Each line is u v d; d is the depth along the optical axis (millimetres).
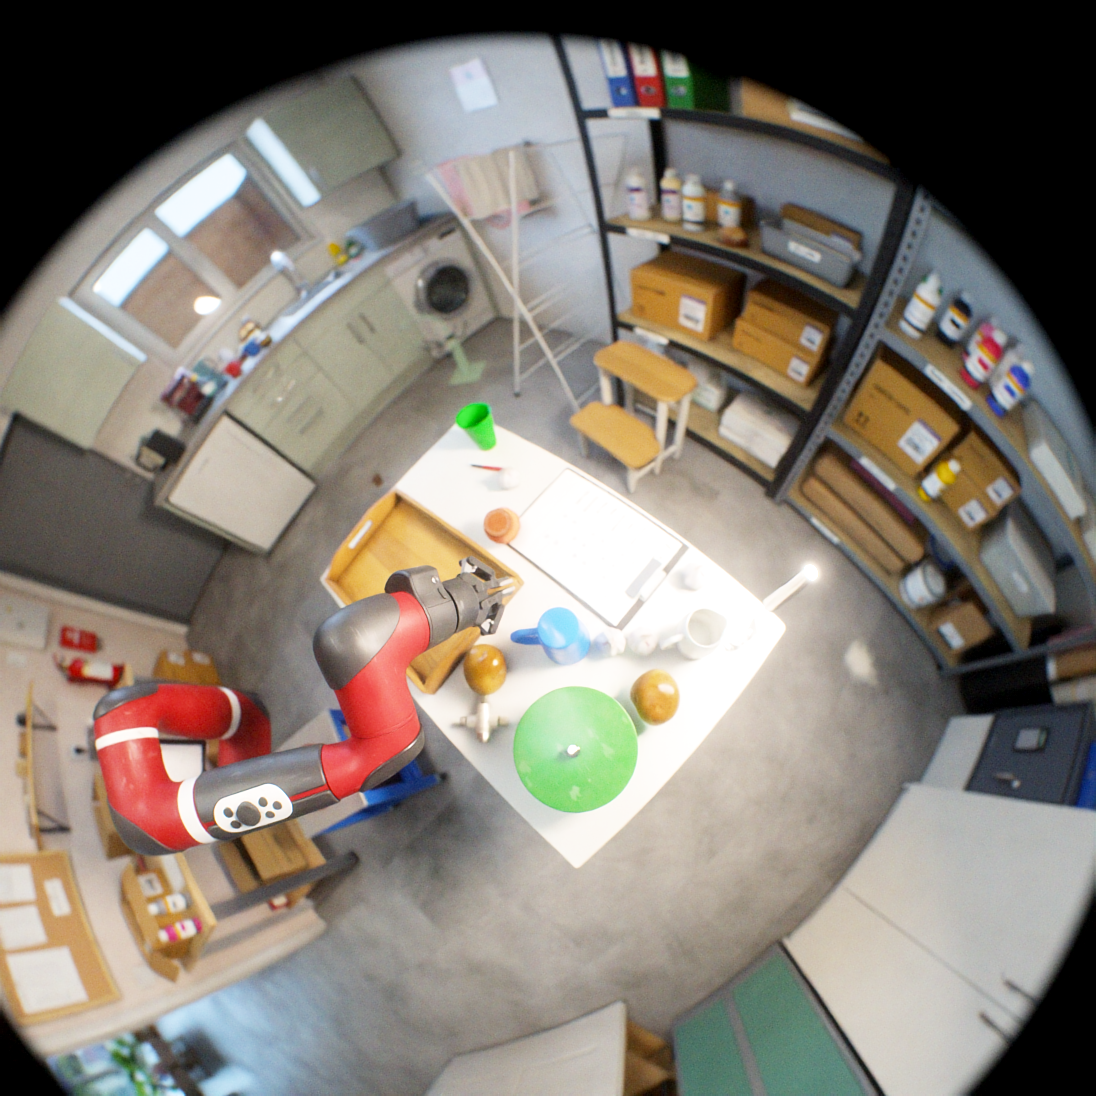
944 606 846
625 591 641
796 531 1216
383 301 1318
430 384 1900
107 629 1485
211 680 1923
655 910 1155
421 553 768
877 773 975
